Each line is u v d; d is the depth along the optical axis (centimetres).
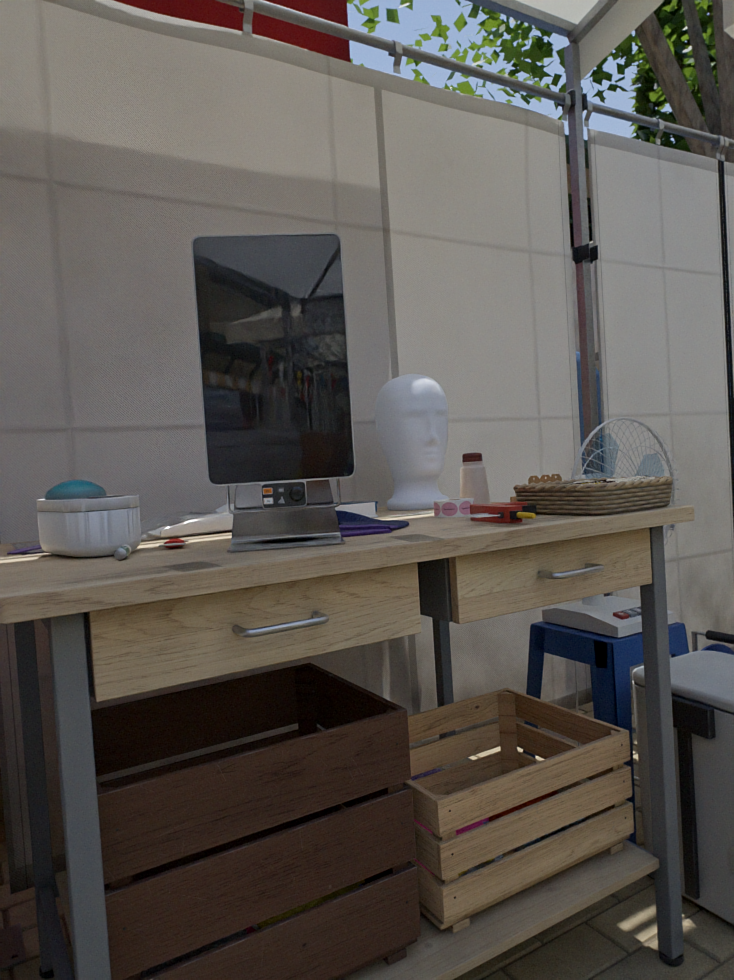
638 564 108.5
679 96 668.0
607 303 209.8
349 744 88.8
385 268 170.1
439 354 178.4
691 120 671.3
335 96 163.2
